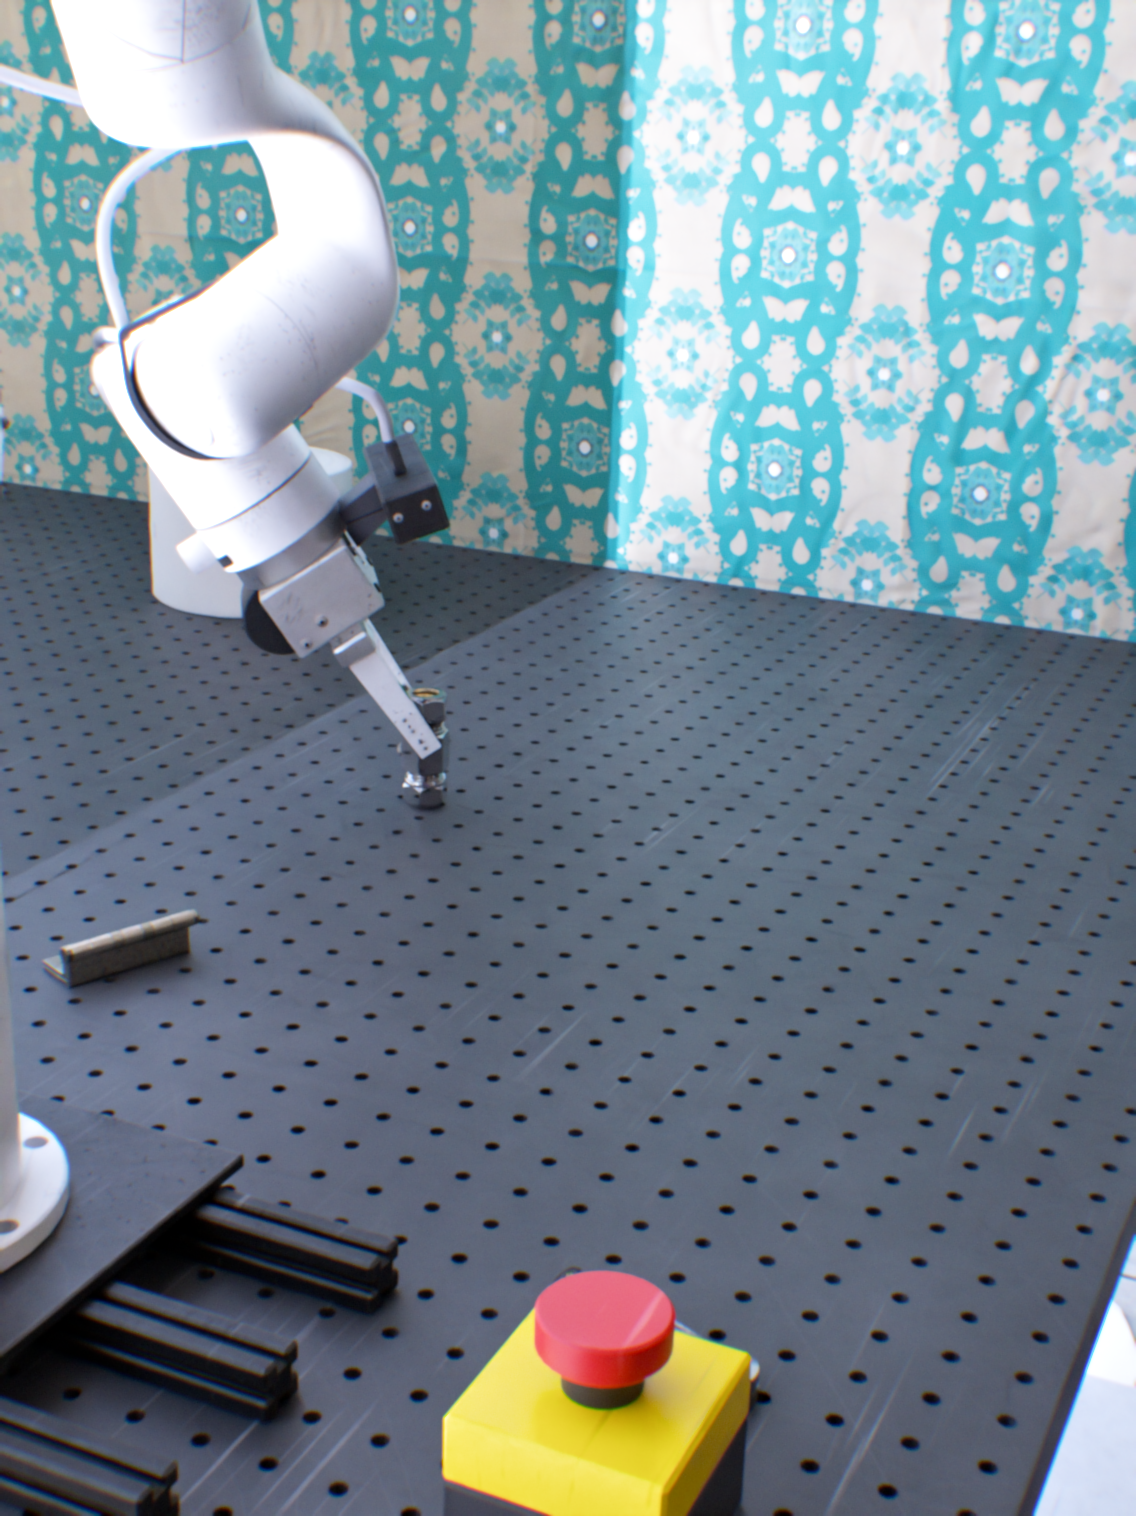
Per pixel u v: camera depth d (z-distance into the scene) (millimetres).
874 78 1489
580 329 1647
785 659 1458
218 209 1758
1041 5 1425
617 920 1013
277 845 1093
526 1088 847
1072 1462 1561
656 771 1223
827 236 1538
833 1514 605
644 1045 886
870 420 1567
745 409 1607
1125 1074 875
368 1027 895
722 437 1623
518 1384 574
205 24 836
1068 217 1460
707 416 1623
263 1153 791
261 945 972
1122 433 1489
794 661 1454
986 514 1550
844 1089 854
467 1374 663
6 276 1876
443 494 1747
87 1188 715
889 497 1578
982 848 1120
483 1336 683
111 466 1889
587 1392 563
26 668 1381
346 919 1004
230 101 862
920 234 1508
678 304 1605
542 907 1025
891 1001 935
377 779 1195
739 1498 605
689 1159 797
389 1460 622
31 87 919
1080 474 1510
